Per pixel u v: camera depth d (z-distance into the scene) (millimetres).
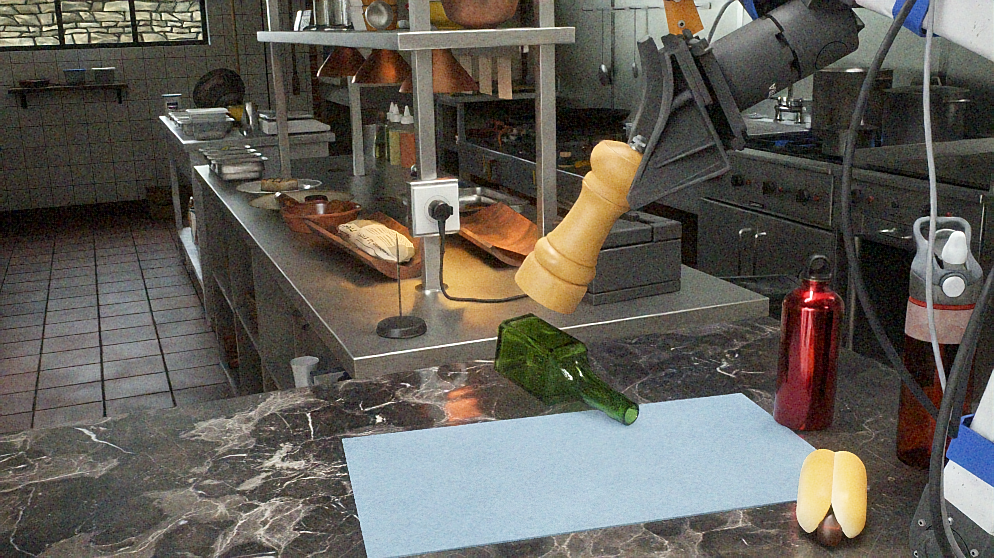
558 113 6011
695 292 1840
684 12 749
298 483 1102
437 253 1893
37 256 6501
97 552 969
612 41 6157
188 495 1081
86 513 1047
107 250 6619
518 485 1078
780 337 1204
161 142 7908
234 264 3153
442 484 1085
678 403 1291
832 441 1170
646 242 1803
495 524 996
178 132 5100
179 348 4557
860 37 4197
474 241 2145
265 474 1126
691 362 1448
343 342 1611
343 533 991
